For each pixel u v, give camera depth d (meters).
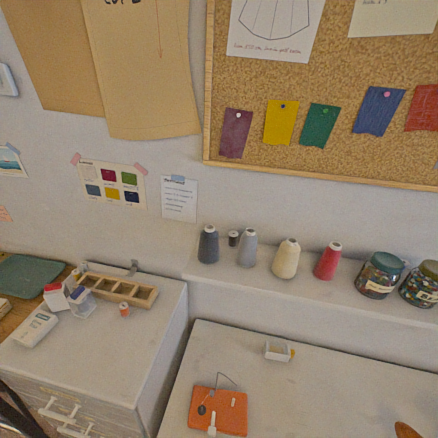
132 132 0.587
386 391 0.769
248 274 0.589
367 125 0.459
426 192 0.517
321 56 0.418
